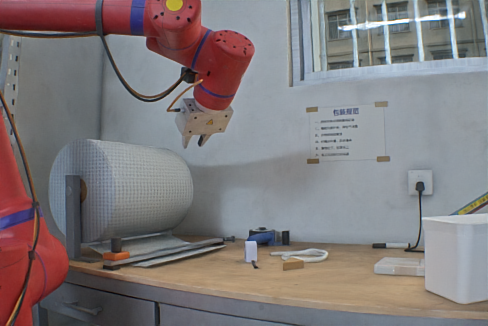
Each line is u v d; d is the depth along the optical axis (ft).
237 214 5.909
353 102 5.183
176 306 3.119
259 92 5.819
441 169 4.640
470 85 4.494
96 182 3.993
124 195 3.971
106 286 3.463
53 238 3.072
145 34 2.564
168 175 4.641
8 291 2.109
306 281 3.134
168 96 6.579
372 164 5.043
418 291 2.659
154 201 4.384
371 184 5.039
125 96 7.031
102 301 3.503
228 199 5.987
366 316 2.427
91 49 7.086
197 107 3.270
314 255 4.305
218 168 6.086
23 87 5.836
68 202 3.995
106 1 2.425
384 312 2.361
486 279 2.266
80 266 3.629
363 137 5.101
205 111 3.253
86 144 4.086
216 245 5.122
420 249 4.399
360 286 2.907
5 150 2.822
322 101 5.380
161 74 6.670
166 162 4.736
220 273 3.473
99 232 3.948
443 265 2.456
